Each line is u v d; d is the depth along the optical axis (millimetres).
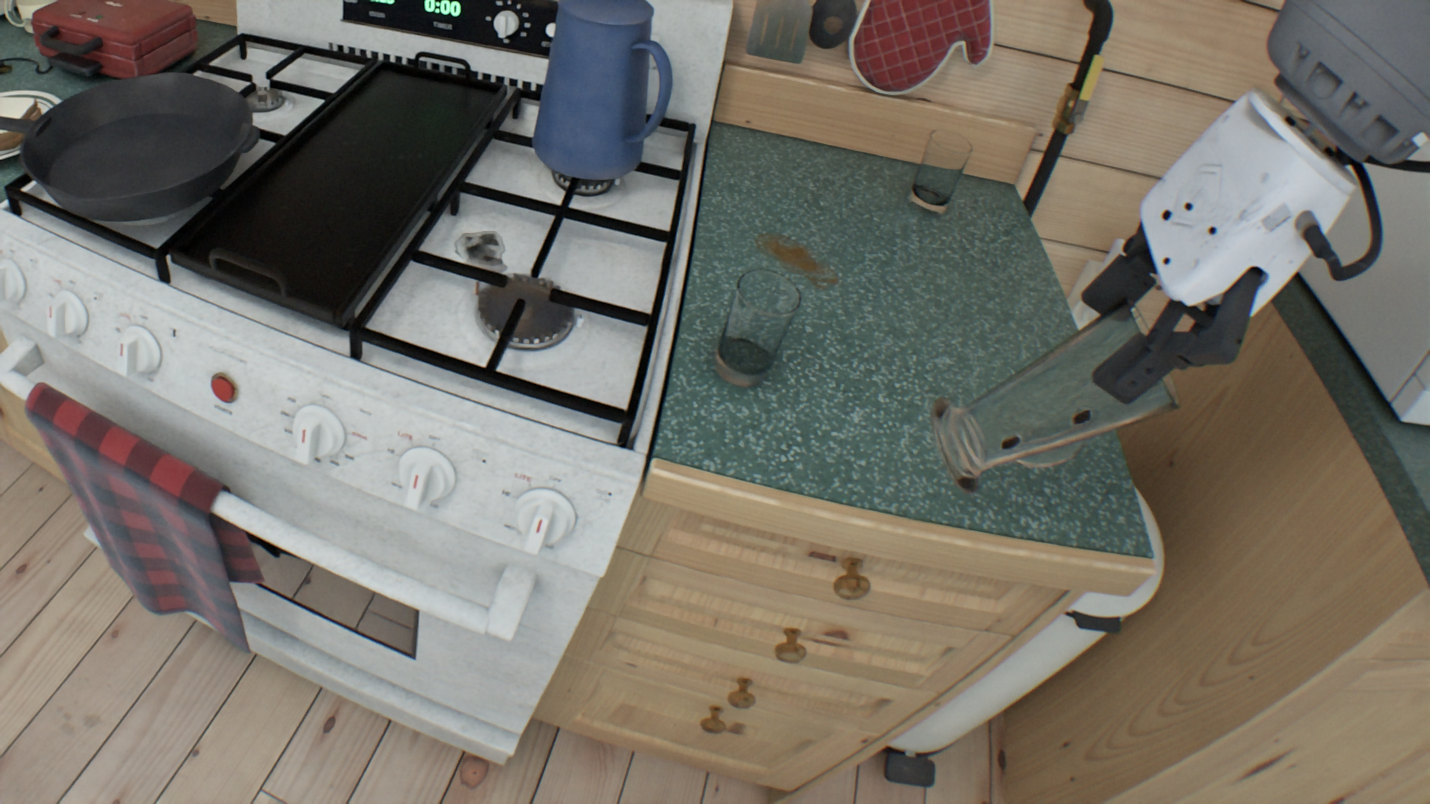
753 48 884
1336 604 295
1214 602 475
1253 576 431
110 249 781
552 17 967
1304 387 460
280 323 685
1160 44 649
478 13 1014
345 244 726
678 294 679
